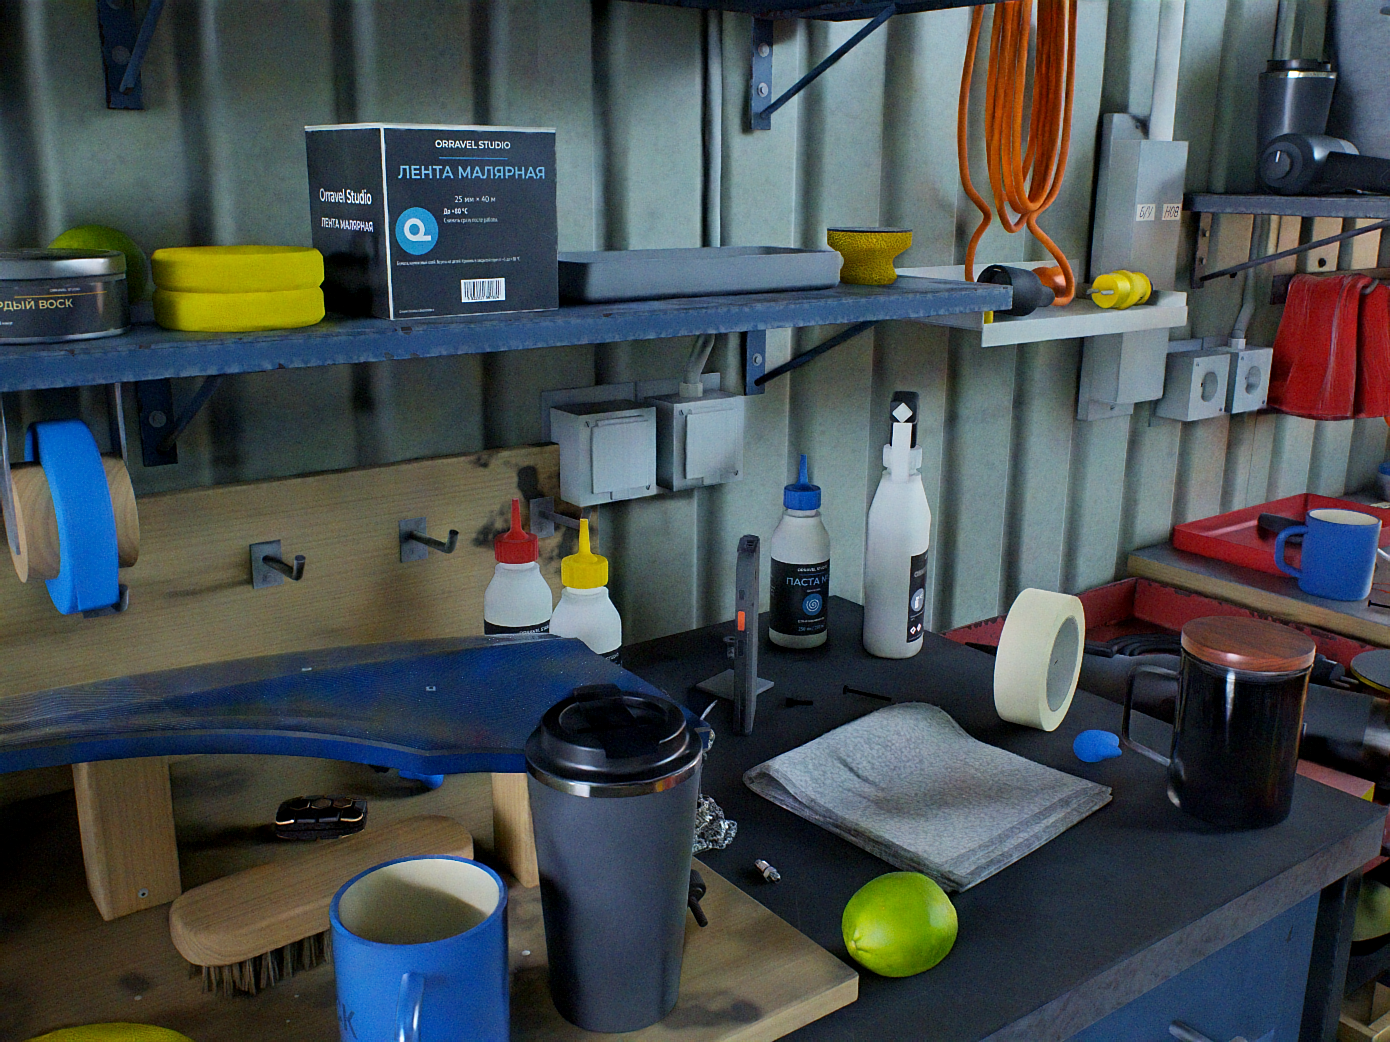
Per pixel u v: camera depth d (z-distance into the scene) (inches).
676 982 26.49
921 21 51.63
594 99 44.19
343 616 41.55
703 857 34.27
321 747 26.62
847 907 29.19
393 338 31.18
